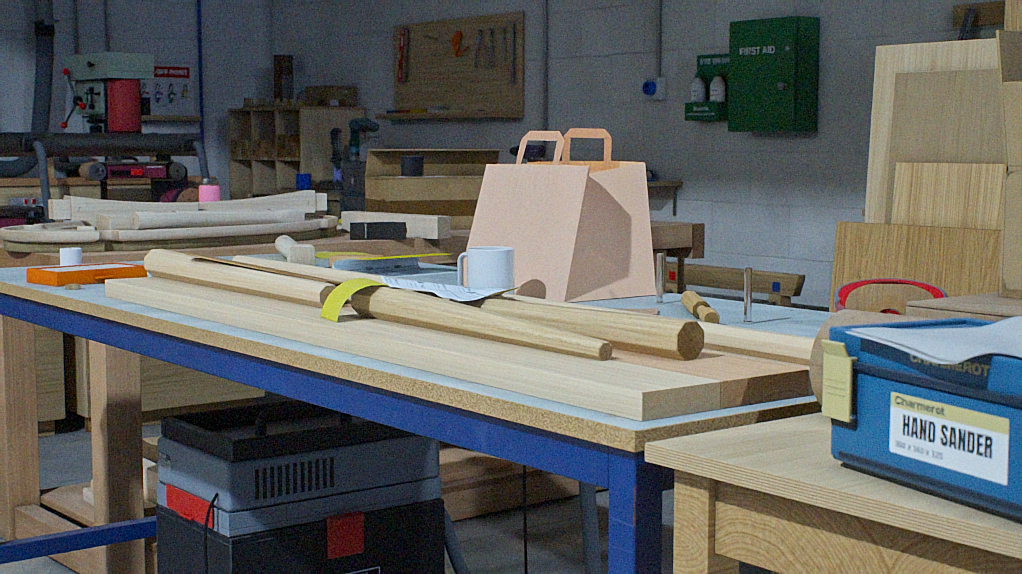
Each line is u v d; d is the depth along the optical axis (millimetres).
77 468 5087
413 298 1934
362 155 8038
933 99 2992
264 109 8630
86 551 3776
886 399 1196
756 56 5891
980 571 1116
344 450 3111
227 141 9298
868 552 1201
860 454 1230
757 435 1402
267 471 2998
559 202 2548
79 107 6374
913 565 1166
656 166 6613
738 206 6224
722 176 6288
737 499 1316
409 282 2057
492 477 4443
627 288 2593
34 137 5894
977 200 2889
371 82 8492
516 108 7382
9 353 4114
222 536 2979
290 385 1971
